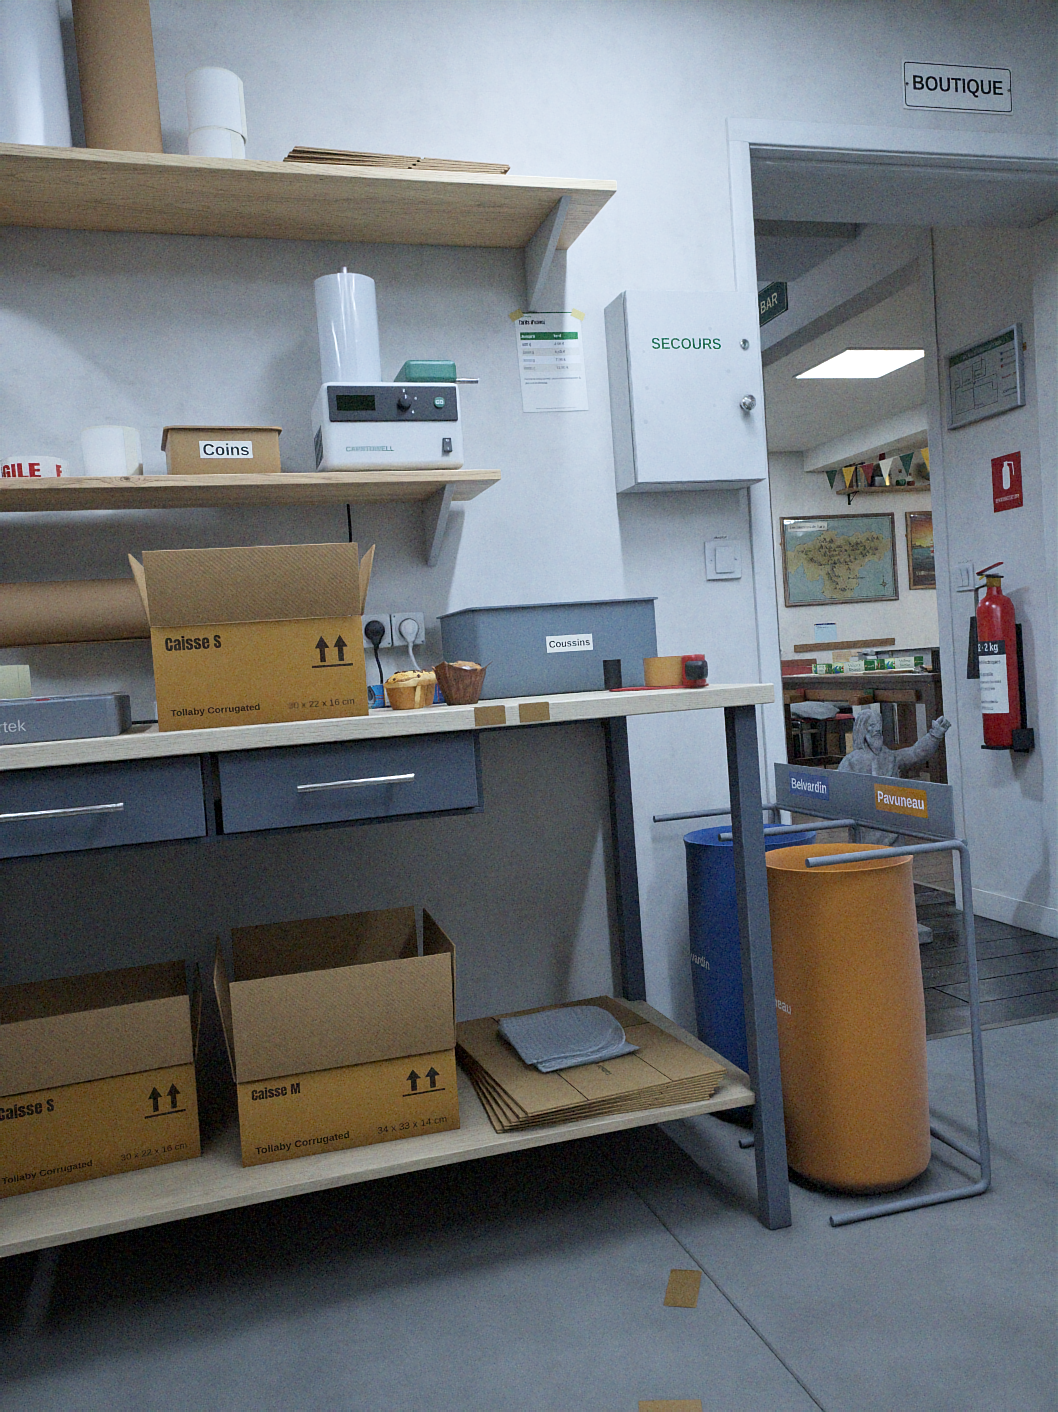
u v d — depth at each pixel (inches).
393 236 90.62
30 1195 67.72
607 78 97.36
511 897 95.75
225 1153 71.32
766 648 101.62
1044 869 139.98
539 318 95.83
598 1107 72.39
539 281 92.37
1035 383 135.24
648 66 98.39
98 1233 63.35
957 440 149.17
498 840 95.37
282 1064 69.10
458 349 93.96
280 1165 68.92
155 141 81.15
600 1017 88.08
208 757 64.47
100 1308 71.13
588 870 97.66
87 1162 69.04
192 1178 68.12
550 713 68.32
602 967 98.12
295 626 65.84
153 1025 69.73
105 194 79.86
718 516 100.75
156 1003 69.68
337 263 91.11
